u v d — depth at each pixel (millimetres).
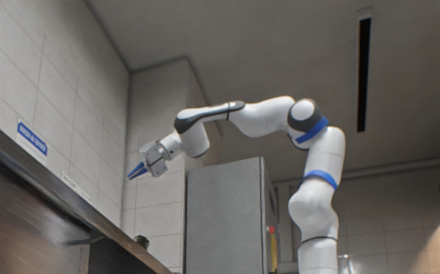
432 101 3072
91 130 2426
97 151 2472
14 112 1825
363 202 3972
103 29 2657
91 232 1133
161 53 2815
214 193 2497
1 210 779
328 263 1327
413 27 2490
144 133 2805
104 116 2586
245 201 2403
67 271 958
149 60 2879
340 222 4012
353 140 3597
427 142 3545
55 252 921
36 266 858
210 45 2730
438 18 2432
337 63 2801
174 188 2598
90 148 2400
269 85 3040
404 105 3136
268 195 2529
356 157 3836
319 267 1326
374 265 3794
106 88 2637
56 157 2085
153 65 2919
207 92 3142
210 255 2404
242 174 2454
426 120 3278
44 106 2027
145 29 2640
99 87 2554
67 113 2208
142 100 2884
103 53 2634
